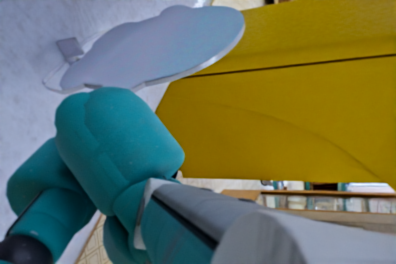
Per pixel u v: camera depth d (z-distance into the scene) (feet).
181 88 4.363
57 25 0.805
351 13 4.352
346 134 4.048
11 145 0.681
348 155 4.248
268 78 3.930
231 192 8.053
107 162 0.230
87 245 4.323
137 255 0.245
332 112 3.960
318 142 4.282
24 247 0.229
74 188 0.283
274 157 4.603
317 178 4.564
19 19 0.711
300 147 4.399
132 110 0.246
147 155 0.232
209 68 4.095
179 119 4.768
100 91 0.250
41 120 0.750
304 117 4.100
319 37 3.810
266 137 4.478
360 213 6.120
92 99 0.242
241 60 3.923
